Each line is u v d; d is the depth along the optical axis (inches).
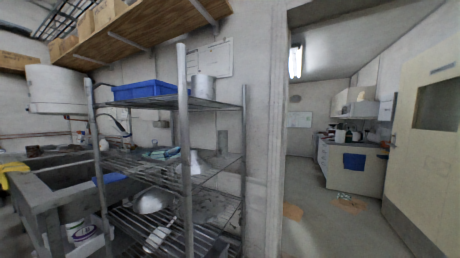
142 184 41.73
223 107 31.05
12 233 46.59
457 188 29.09
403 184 44.80
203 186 39.94
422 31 48.85
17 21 70.58
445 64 33.48
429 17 46.44
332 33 56.81
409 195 41.99
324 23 27.88
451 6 39.66
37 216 46.08
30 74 51.44
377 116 64.30
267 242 31.80
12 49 69.77
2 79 67.84
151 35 36.30
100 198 26.82
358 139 72.20
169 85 23.46
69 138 88.83
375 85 77.06
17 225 50.07
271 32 26.94
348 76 115.22
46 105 53.24
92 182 29.86
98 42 39.61
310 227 49.04
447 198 30.96
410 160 42.52
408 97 45.17
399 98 49.62
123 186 36.97
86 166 43.78
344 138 71.18
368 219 52.89
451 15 39.52
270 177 29.77
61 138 85.81
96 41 39.10
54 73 53.44
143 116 50.08
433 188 34.43
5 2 67.49
